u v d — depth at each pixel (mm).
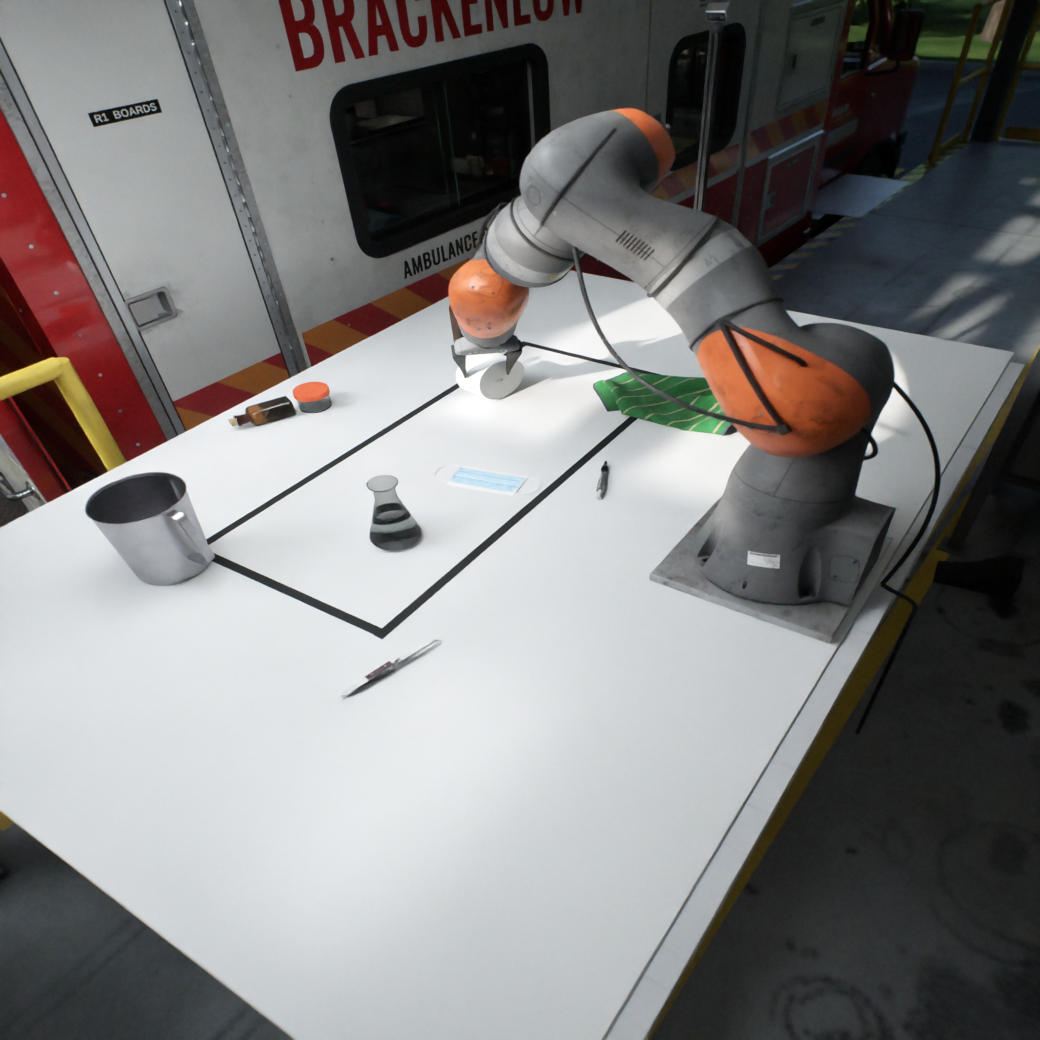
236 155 1816
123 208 1678
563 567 1307
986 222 4743
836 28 3963
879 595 1234
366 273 2275
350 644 1191
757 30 3377
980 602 2303
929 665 2128
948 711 2011
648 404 1682
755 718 1060
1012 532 2538
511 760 1023
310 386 1728
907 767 1890
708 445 1572
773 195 4241
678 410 1674
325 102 1941
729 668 1128
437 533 1389
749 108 3615
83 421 1625
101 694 1134
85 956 1622
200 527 1311
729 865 907
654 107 3030
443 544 1365
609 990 807
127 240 1713
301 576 1314
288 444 1633
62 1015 1538
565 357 1887
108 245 1687
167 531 1229
